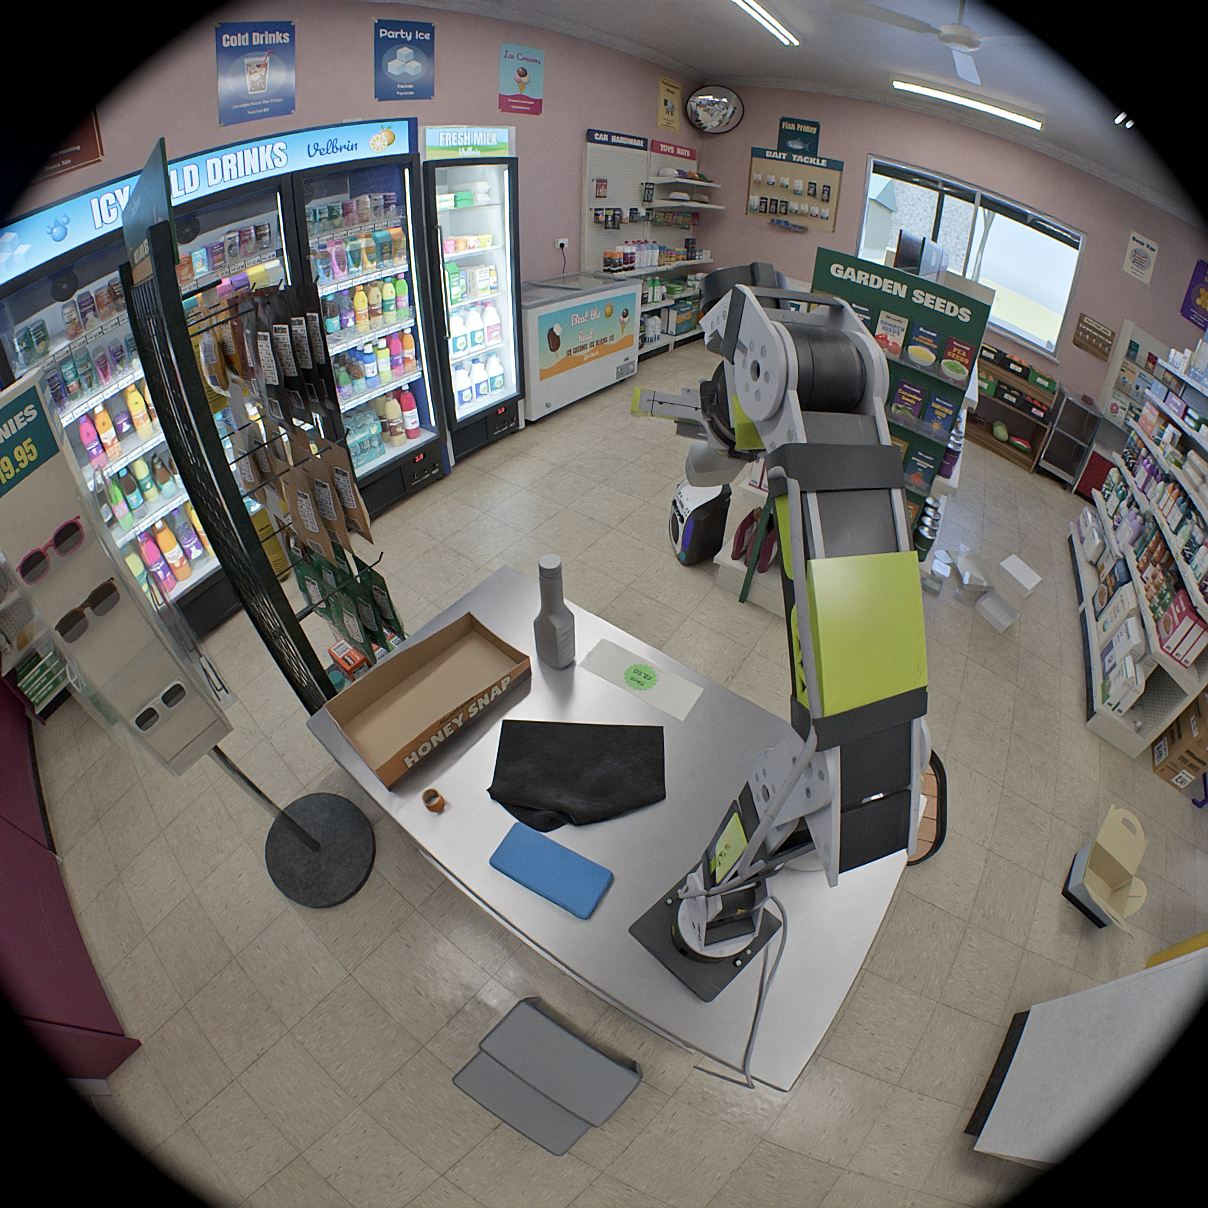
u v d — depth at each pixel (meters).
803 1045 0.452
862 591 0.234
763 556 2.099
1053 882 1.236
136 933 1.008
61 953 0.702
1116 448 3.083
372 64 1.450
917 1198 0.554
